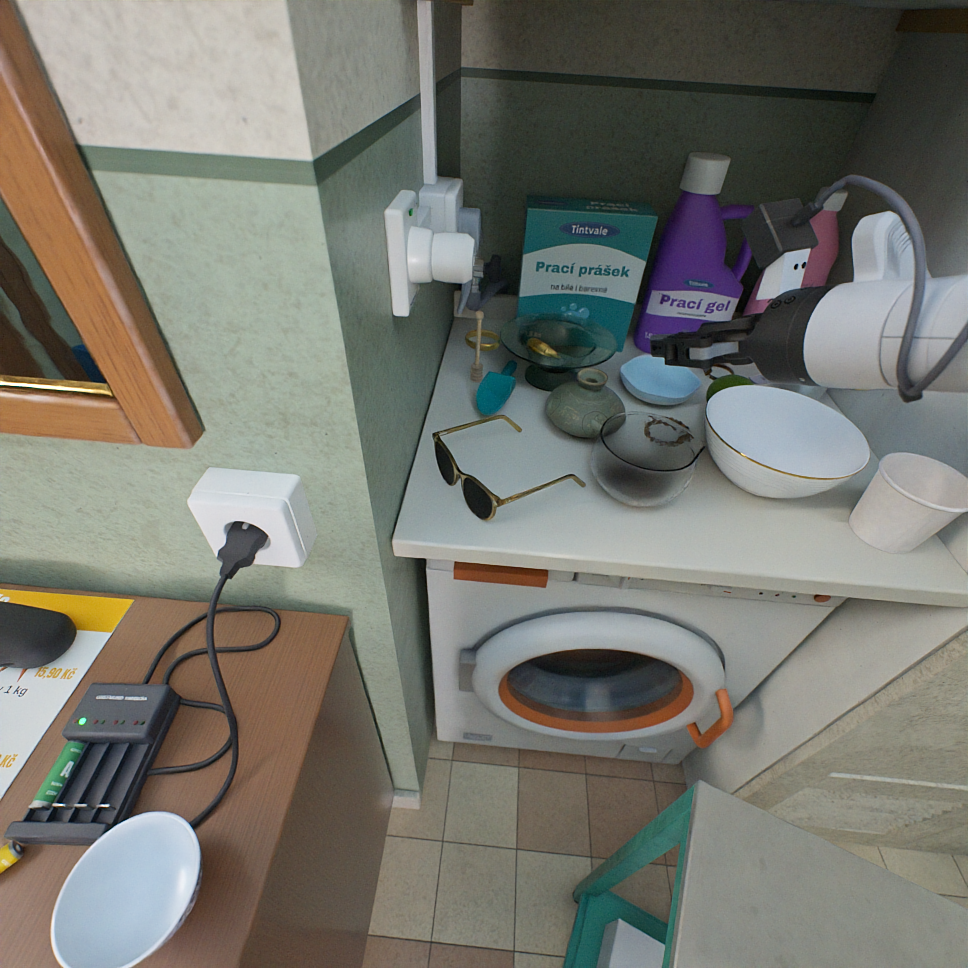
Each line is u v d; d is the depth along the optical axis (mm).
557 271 763
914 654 590
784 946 419
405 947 956
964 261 569
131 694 447
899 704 621
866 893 447
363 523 458
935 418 589
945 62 619
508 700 937
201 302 317
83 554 531
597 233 723
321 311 315
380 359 429
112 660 502
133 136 256
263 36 224
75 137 258
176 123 250
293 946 483
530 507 573
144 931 350
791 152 798
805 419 629
